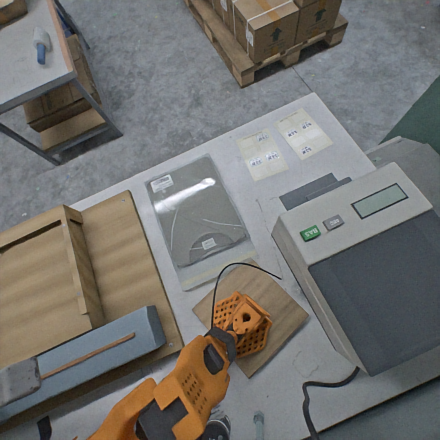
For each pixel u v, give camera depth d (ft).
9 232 1.654
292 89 5.351
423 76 4.976
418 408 1.194
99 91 5.630
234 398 1.368
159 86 5.958
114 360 1.321
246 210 1.706
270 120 1.911
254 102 5.390
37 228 1.631
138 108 5.833
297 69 5.503
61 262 1.569
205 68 5.922
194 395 0.687
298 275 1.356
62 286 1.517
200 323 1.518
